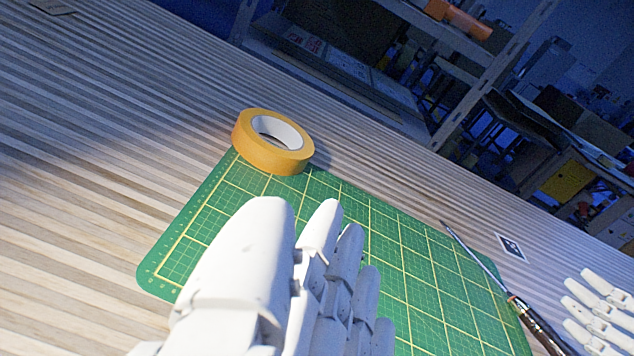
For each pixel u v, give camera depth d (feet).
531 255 2.211
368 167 2.073
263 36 3.459
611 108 31.481
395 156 2.401
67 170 1.074
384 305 1.257
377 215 1.695
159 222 1.087
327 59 3.923
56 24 1.666
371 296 0.488
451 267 1.653
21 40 1.450
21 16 1.581
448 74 11.669
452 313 1.400
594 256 2.761
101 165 1.150
